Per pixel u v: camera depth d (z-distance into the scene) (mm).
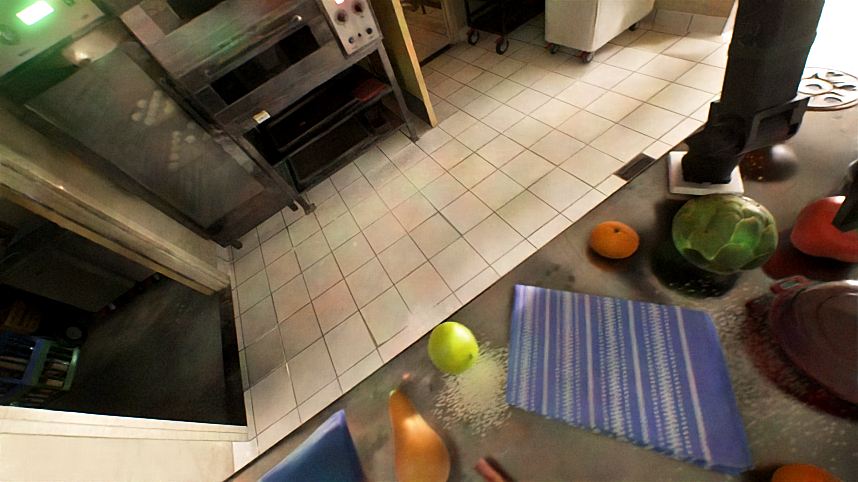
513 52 2465
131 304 2175
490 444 376
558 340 410
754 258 345
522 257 1400
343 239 1853
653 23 2074
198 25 1231
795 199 422
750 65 338
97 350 2000
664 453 316
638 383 356
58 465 740
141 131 1502
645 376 356
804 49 316
